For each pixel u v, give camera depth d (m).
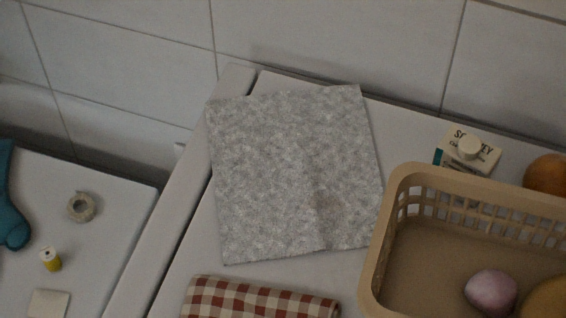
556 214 0.810
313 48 1.012
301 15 0.971
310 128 0.960
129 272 0.867
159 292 0.854
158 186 1.451
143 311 0.845
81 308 1.167
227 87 1.000
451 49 0.929
